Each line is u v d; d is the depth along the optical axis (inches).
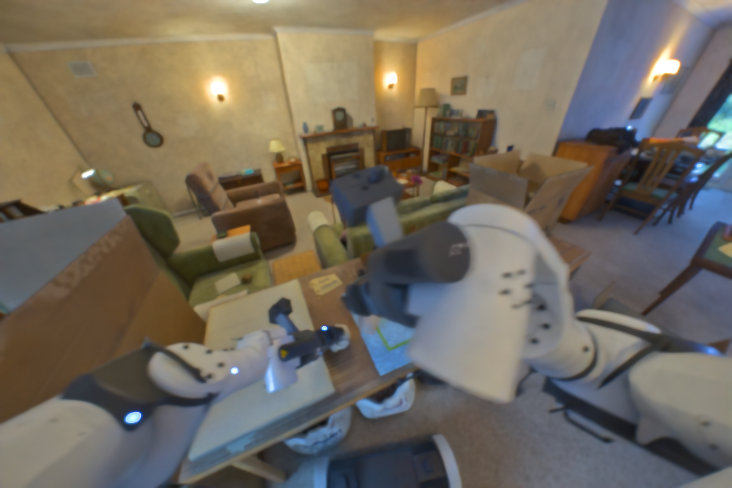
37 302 11.36
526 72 89.01
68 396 4.89
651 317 52.49
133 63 91.65
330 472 28.81
